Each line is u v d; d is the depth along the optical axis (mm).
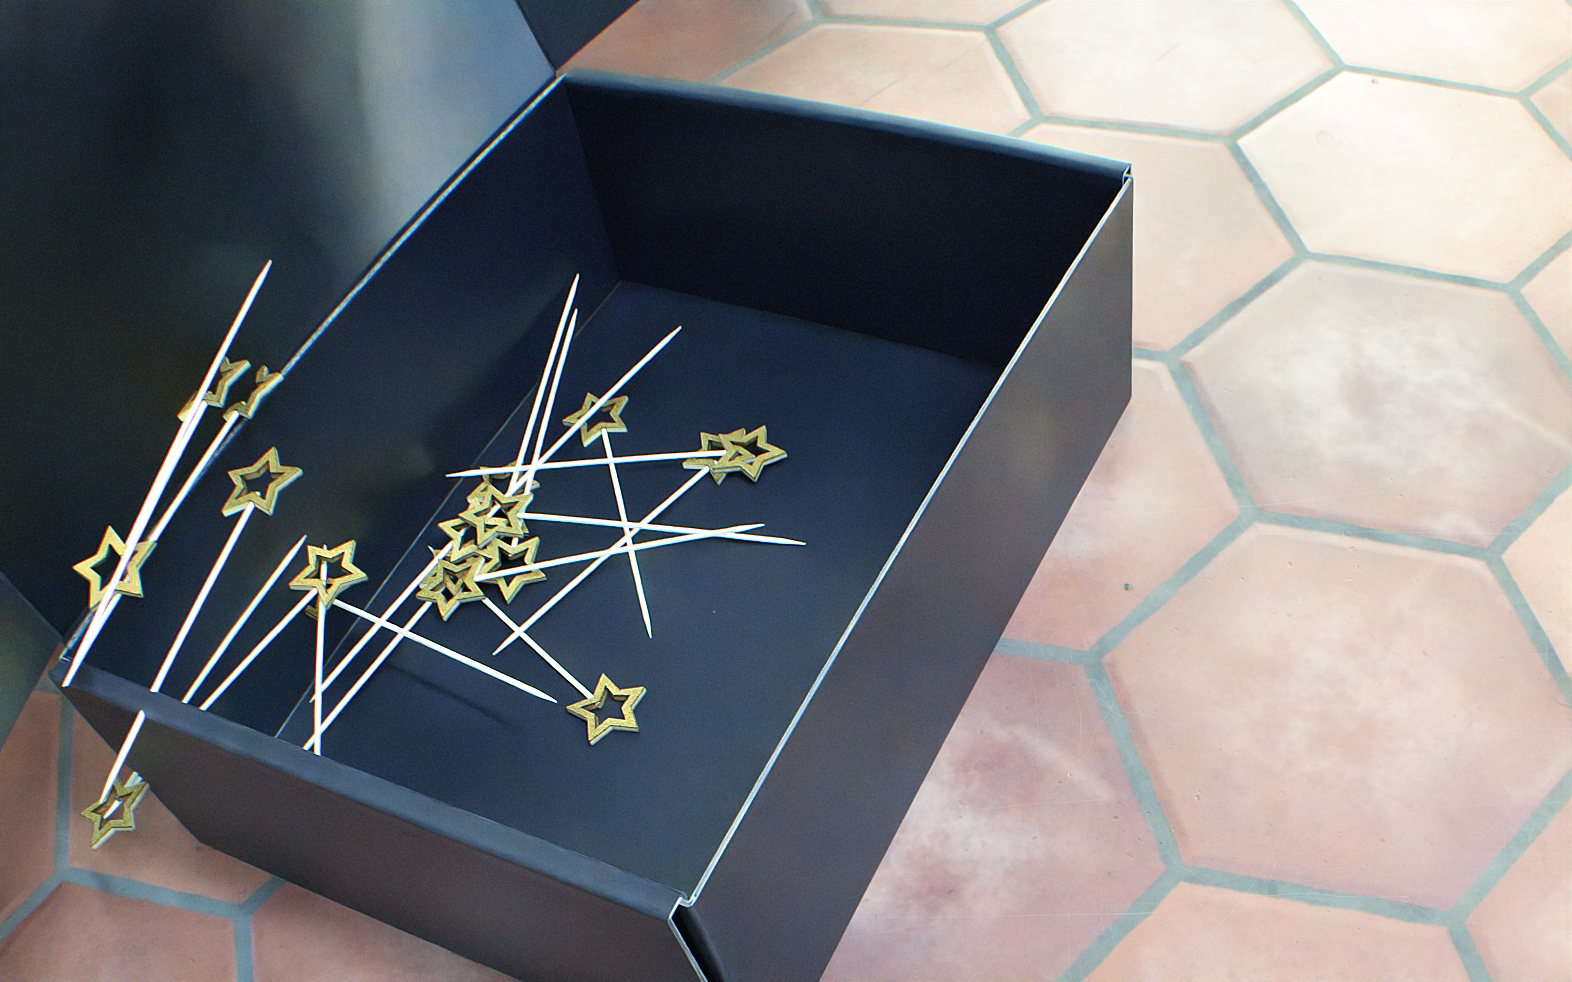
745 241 620
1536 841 534
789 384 633
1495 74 739
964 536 498
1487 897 524
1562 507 602
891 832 530
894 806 524
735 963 438
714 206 607
